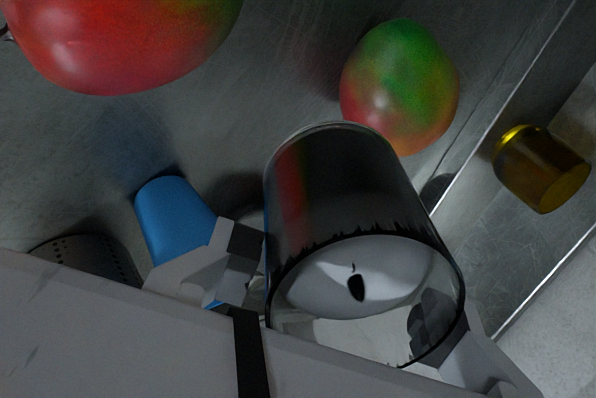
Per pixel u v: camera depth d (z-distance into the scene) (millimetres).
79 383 86
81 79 255
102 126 367
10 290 95
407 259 152
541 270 666
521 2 510
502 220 705
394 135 416
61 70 249
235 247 143
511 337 729
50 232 406
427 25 465
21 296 95
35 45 239
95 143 373
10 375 83
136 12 236
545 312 689
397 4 430
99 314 98
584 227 622
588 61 591
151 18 241
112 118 367
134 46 246
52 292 98
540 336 696
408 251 150
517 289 693
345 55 439
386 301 160
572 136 628
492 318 724
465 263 754
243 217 466
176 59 268
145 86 278
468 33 500
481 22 499
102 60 246
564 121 634
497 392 133
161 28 247
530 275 678
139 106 371
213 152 436
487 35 517
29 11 226
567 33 531
